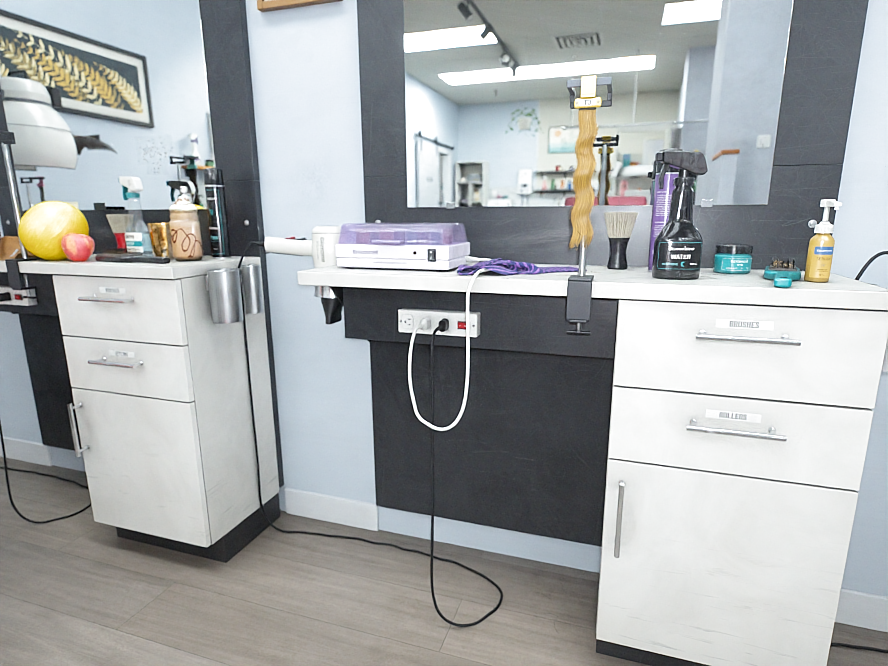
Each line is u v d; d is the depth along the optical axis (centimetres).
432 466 120.0
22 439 216.3
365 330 132.6
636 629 110.1
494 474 149.1
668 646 108.7
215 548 153.2
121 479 150.1
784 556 97.6
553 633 127.0
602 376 133.6
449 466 153.1
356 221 148.9
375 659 119.7
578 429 138.6
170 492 145.0
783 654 101.6
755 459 95.6
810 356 89.4
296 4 138.8
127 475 149.0
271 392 167.6
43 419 205.2
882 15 104.0
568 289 98.4
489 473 149.5
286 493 176.6
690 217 98.1
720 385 94.8
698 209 118.9
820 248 93.6
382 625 129.6
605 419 135.7
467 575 147.6
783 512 96.1
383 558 155.0
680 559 104.0
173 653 121.5
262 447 164.9
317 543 162.2
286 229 156.5
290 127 149.1
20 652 121.9
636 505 104.4
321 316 159.1
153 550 159.0
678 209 97.8
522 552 154.7
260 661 119.3
